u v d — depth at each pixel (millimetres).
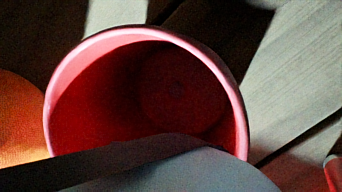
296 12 197
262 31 206
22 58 271
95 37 138
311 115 211
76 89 170
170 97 230
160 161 69
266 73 213
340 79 200
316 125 222
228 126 187
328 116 220
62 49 257
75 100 173
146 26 130
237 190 63
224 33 214
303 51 202
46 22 255
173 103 230
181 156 72
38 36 261
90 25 243
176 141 80
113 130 205
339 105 204
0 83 210
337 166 194
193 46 126
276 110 217
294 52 204
